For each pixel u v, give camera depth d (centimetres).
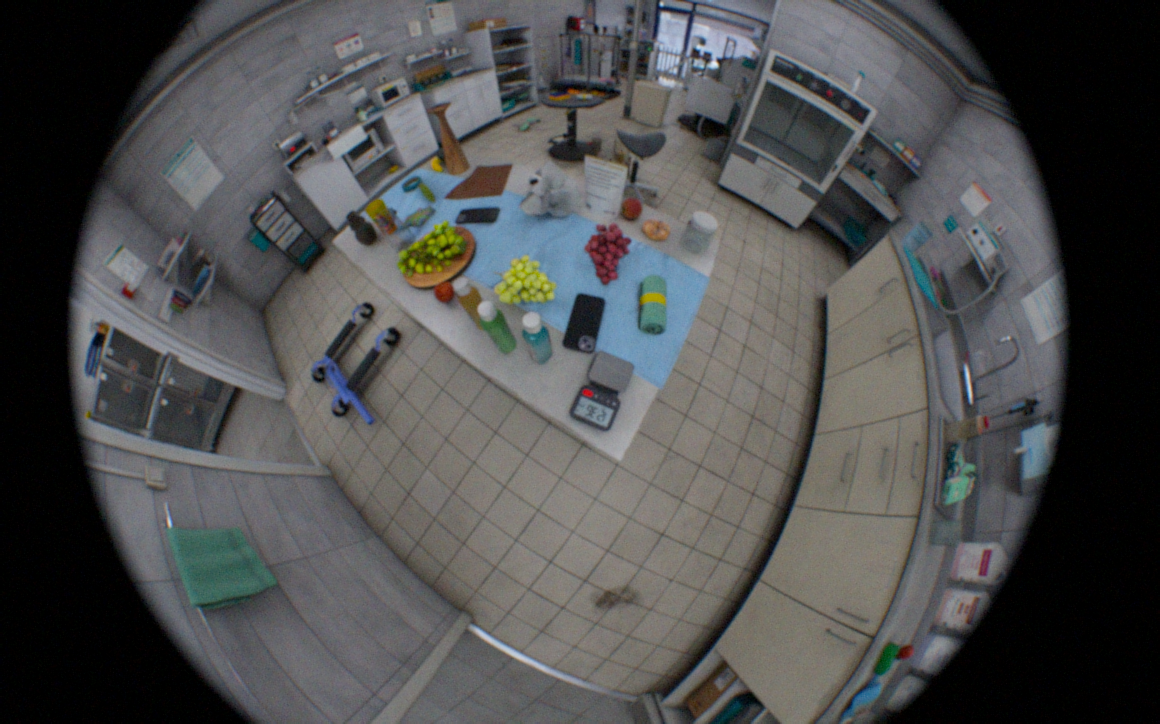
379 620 48.2
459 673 60.7
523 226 75.2
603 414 50.4
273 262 163.3
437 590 86.9
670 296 63.7
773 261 173.3
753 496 105.1
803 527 74.6
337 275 177.2
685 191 208.2
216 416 99.9
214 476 33.3
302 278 180.9
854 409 82.6
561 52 298.0
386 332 136.2
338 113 141.3
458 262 67.3
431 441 122.8
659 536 101.3
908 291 62.2
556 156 229.9
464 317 62.3
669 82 450.9
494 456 120.4
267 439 113.4
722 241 180.3
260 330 145.9
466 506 109.1
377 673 24.7
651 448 120.8
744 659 41.5
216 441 100.6
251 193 107.1
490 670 64.2
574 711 49.2
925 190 64.2
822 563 50.7
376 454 118.0
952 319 46.3
